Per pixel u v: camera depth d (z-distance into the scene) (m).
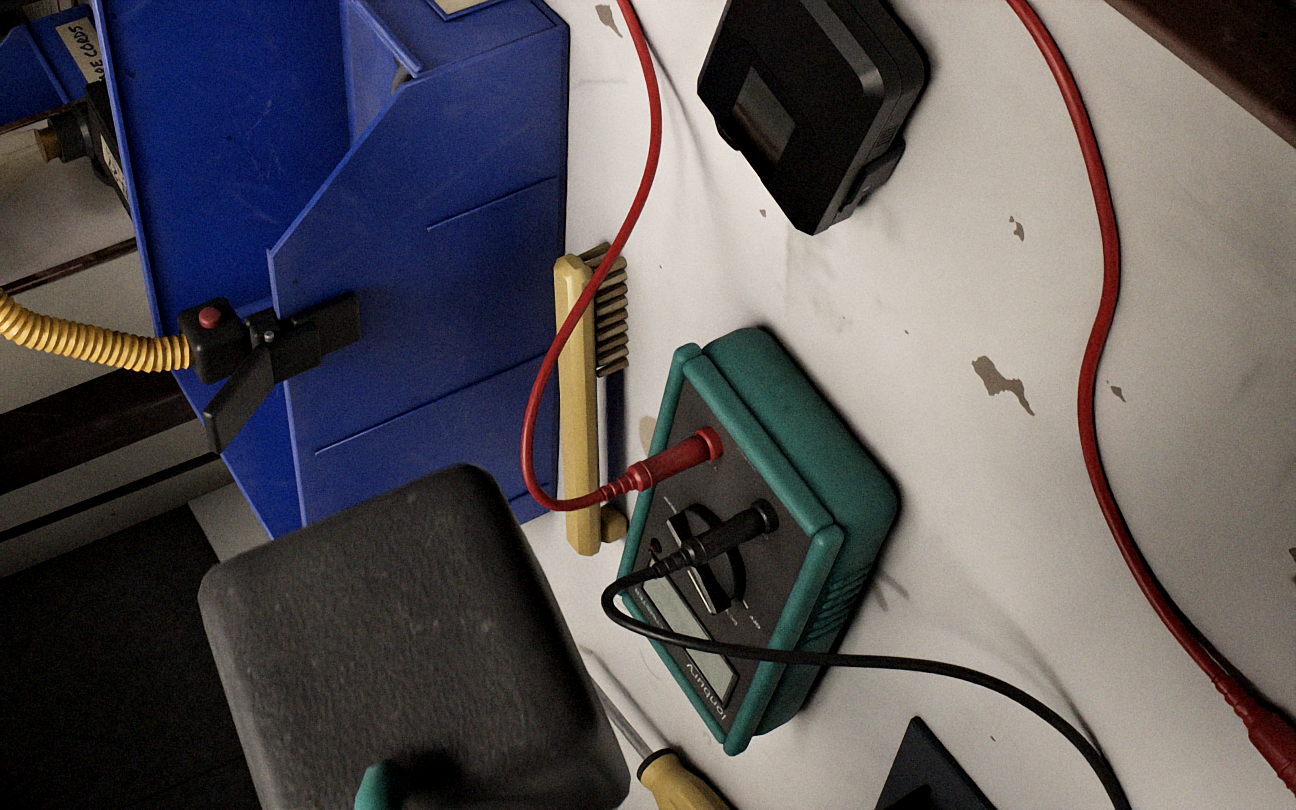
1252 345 0.388
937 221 0.490
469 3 0.674
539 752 0.112
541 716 0.113
